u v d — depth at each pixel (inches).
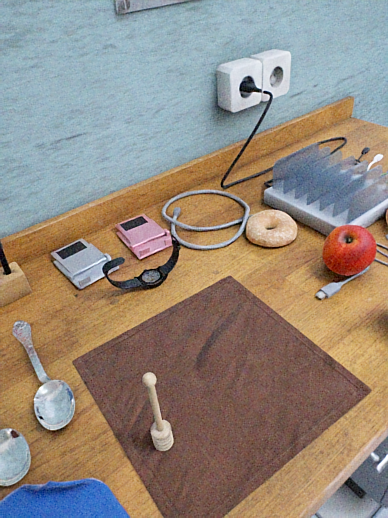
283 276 24.17
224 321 21.72
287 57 31.63
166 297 23.47
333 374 18.77
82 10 22.74
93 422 17.79
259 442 16.57
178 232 28.36
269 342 20.44
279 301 22.62
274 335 20.76
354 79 40.66
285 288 23.38
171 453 16.47
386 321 21.01
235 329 21.24
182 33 27.06
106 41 24.29
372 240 22.32
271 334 20.82
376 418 17.05
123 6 23.45
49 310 23.31
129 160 28.95
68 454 16.77
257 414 17.51
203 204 30.96
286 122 37.04
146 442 16.89
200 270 25.10
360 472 38.71
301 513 14.53
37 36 21.96
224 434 16.93
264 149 36.20
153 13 25.26
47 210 26.84
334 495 42.01
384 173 31.94
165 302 23.17
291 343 20.30
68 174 26.60
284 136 37.06
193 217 29.69
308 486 15.20
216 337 20.92
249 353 20.00
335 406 17.55
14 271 23.85
